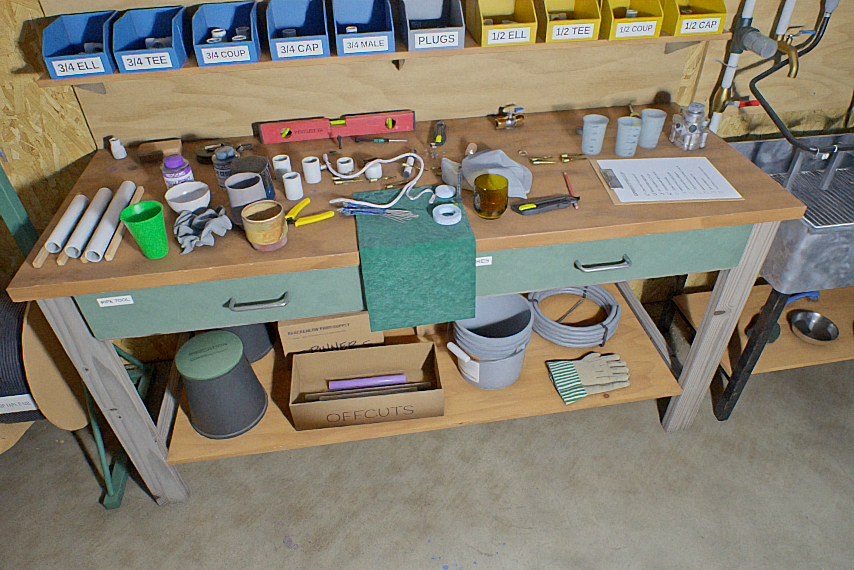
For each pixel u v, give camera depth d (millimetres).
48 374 1535
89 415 1668
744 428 1917
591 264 1354
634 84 1763
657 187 1394
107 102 1557
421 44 1396
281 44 1350
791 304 2097
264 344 1914
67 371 1634
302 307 1302
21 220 1386
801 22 1712
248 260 1198
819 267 1516
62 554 1618
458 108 1727
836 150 1431
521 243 1266
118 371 1373
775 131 1970
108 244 1255
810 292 2089
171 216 1340
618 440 1893
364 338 1843
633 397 1757
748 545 1605
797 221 1468
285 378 1844
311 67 1585
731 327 1616
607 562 1580
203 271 1184
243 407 1647
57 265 1198
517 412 1722
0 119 1555
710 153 1541
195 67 1353
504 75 1684
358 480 1796
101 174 1513
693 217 1296
